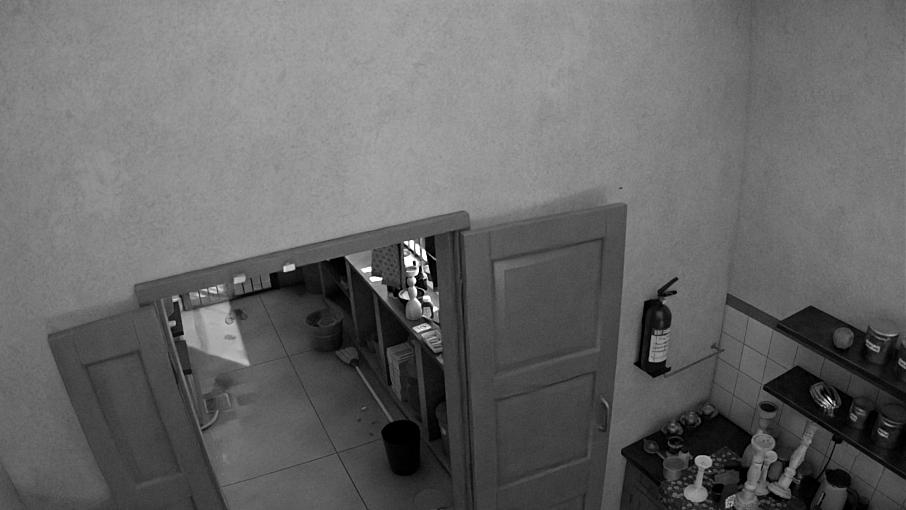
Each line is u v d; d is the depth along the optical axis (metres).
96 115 1.407
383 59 1.724
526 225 2.022
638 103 2.205
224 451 4.112
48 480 1.623
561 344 2.261
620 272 2.241
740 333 2.811
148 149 1.503
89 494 1.706
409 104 1.807
